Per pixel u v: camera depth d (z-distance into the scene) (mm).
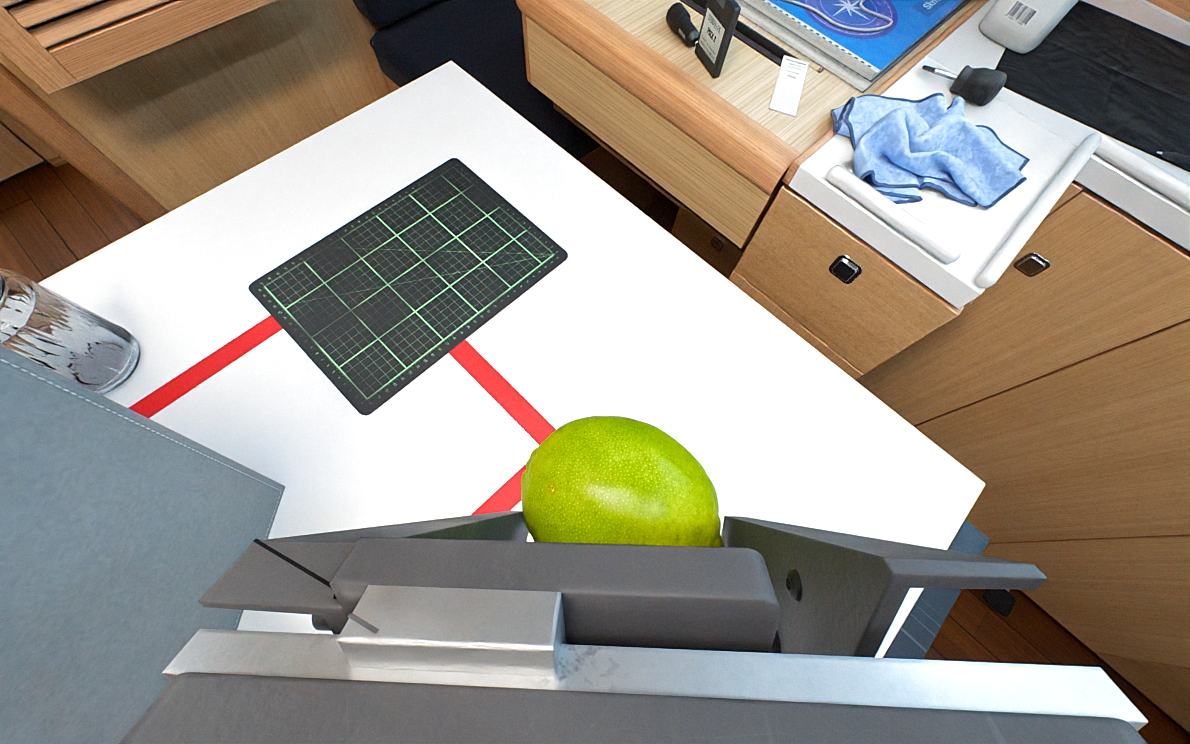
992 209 502
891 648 417
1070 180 504
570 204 577
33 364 206
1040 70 600
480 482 443
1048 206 485
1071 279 644
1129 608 948
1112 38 640
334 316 494
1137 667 1041
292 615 390
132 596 275
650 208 1454
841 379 513
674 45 606
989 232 489
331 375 469
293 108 968
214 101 863
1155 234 557
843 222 514
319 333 485
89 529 242
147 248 511
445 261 530
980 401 878
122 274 497
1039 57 611
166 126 837
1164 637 933
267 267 513
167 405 448
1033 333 728
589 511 124
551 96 743
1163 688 1026
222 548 351
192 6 651
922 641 421
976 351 816
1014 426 861
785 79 593
